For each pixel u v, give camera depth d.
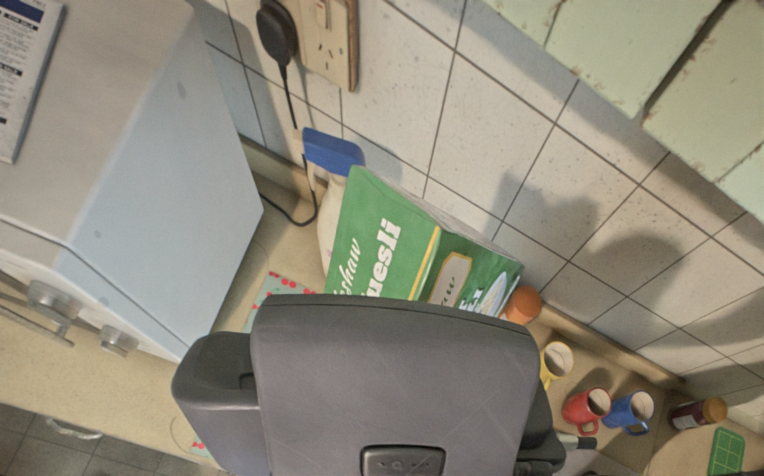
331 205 0.461
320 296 0.061
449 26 0.348
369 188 0.164
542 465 0.158
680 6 0.125
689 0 0.123
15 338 0.491
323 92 0.445
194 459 0.549
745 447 0.924
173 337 0.473
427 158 0.486
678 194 0.430
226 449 0.138
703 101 0.146
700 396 0.856
